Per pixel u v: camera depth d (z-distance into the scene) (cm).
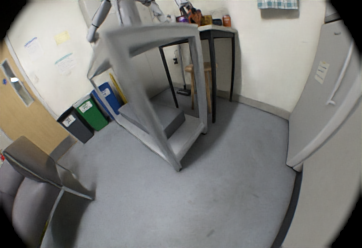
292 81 45.9
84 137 109.0
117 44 15.3
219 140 71.9
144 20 87.4
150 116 30.4
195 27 30.3
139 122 69.3
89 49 89.0
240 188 44.4
